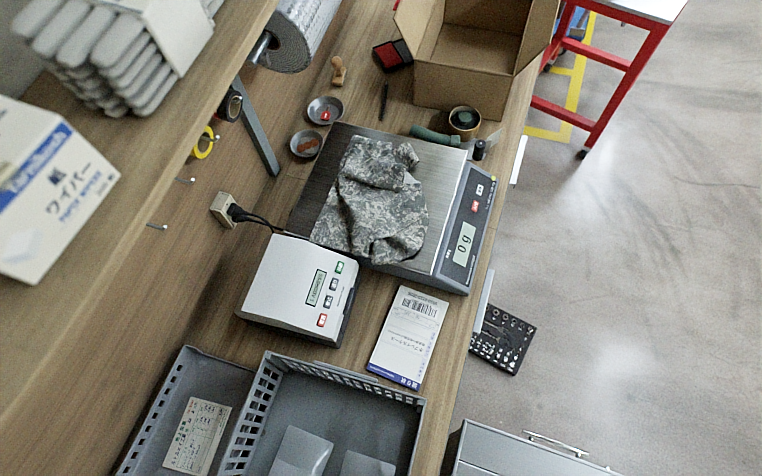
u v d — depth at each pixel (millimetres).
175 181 852
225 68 539
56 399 729
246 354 1013
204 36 548
